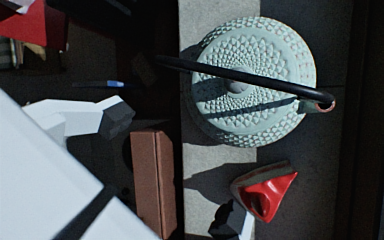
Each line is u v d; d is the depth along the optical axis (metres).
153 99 0.704
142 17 0.529
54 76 1.693
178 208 0.414
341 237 0.262
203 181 0.348
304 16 0.264
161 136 0.331
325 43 0.260
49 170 0.061
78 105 0.092
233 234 0.094
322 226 0.292
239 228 0.095
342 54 0.256
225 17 0.299
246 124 0.214
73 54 1.587
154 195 0.337
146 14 0.513
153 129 0.351
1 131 0.062
